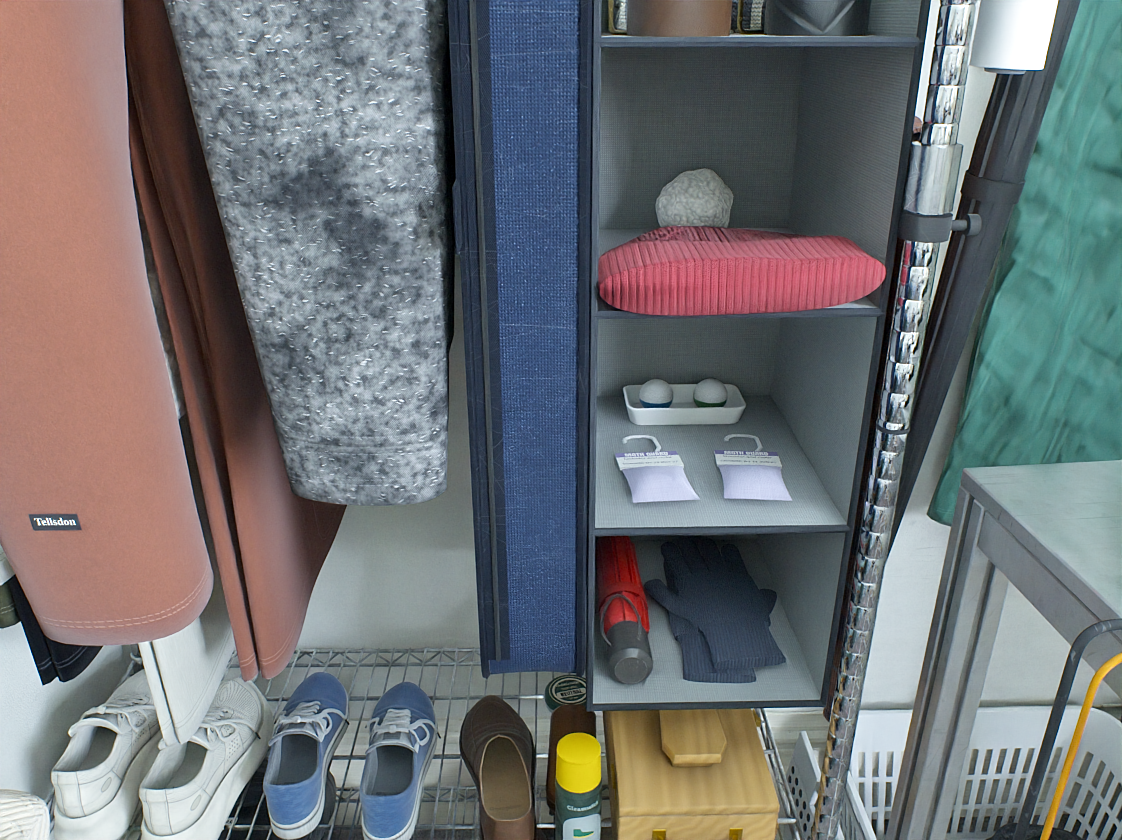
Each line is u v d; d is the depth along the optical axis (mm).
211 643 957
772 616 986
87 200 476
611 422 984
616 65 899
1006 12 632
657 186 950
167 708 877
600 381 1041
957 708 818
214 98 523
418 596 1335
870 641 807
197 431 742
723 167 942
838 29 657
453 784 1464
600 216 962
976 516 729
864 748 1406
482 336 578
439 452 621
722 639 909
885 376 709
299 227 547
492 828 959
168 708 879
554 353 587
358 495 617
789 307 688
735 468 844
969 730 821
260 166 534
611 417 996
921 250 656
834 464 819
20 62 435
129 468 538
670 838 931
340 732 1154
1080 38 938
